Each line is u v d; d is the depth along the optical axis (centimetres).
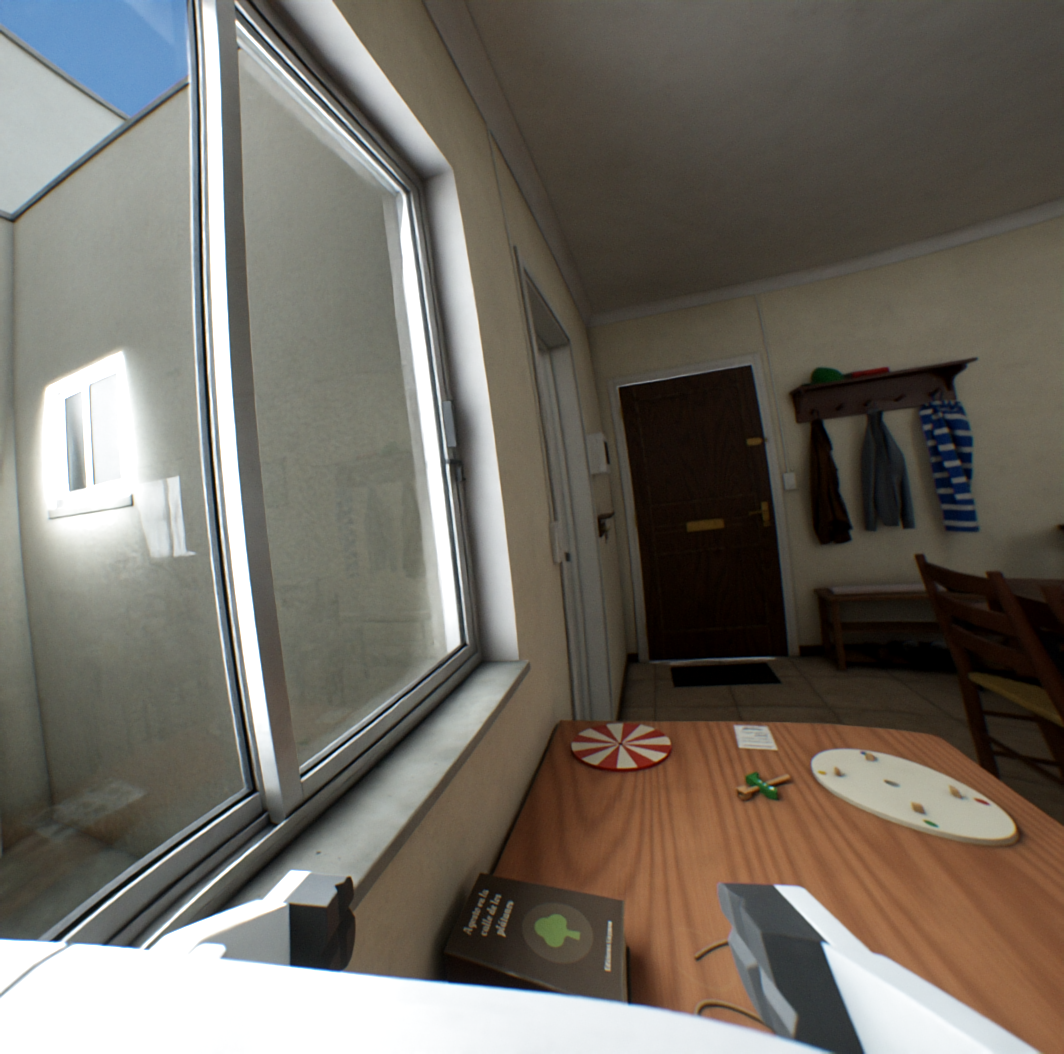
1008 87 170.8
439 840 58.9
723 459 332.4
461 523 101.9
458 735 68.1
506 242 144.9
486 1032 5.1
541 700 111.4
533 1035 5.0
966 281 272.4
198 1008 5.6
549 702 118.4
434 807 58.9
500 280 128.8
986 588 148.5
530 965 48.7
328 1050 5.0
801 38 134.9
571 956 49.2
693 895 60.8
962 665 171.5
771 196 214.2
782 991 7.4
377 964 43.7
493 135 156.4
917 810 70.3
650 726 110.3
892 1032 6.8
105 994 6.0
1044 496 259.3
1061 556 257.3
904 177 210.5
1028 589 170.2
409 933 49.6
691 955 53.4
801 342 308.9
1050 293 260.3
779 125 167.9
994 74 163.5
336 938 9.5
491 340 110.7
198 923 8.5
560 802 86.8
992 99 174.4
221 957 7.5
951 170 211.6
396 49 84.7
